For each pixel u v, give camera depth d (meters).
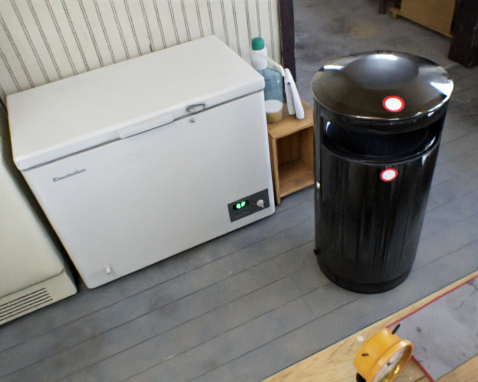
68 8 2.070
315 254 2.174
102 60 2.270
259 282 2.203
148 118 1.826
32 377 1.969
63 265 2.166
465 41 3.380
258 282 2.204
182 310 2.135
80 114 1.884
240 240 2.419
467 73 3.397
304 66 3.770
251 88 1.949
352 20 4.339
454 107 3.094
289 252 2.320
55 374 1.966
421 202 1.761
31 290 2.109
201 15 2.348
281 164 2.737
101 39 2.210
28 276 1.996
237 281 2.223
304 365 0.997
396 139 1.938
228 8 2.388
